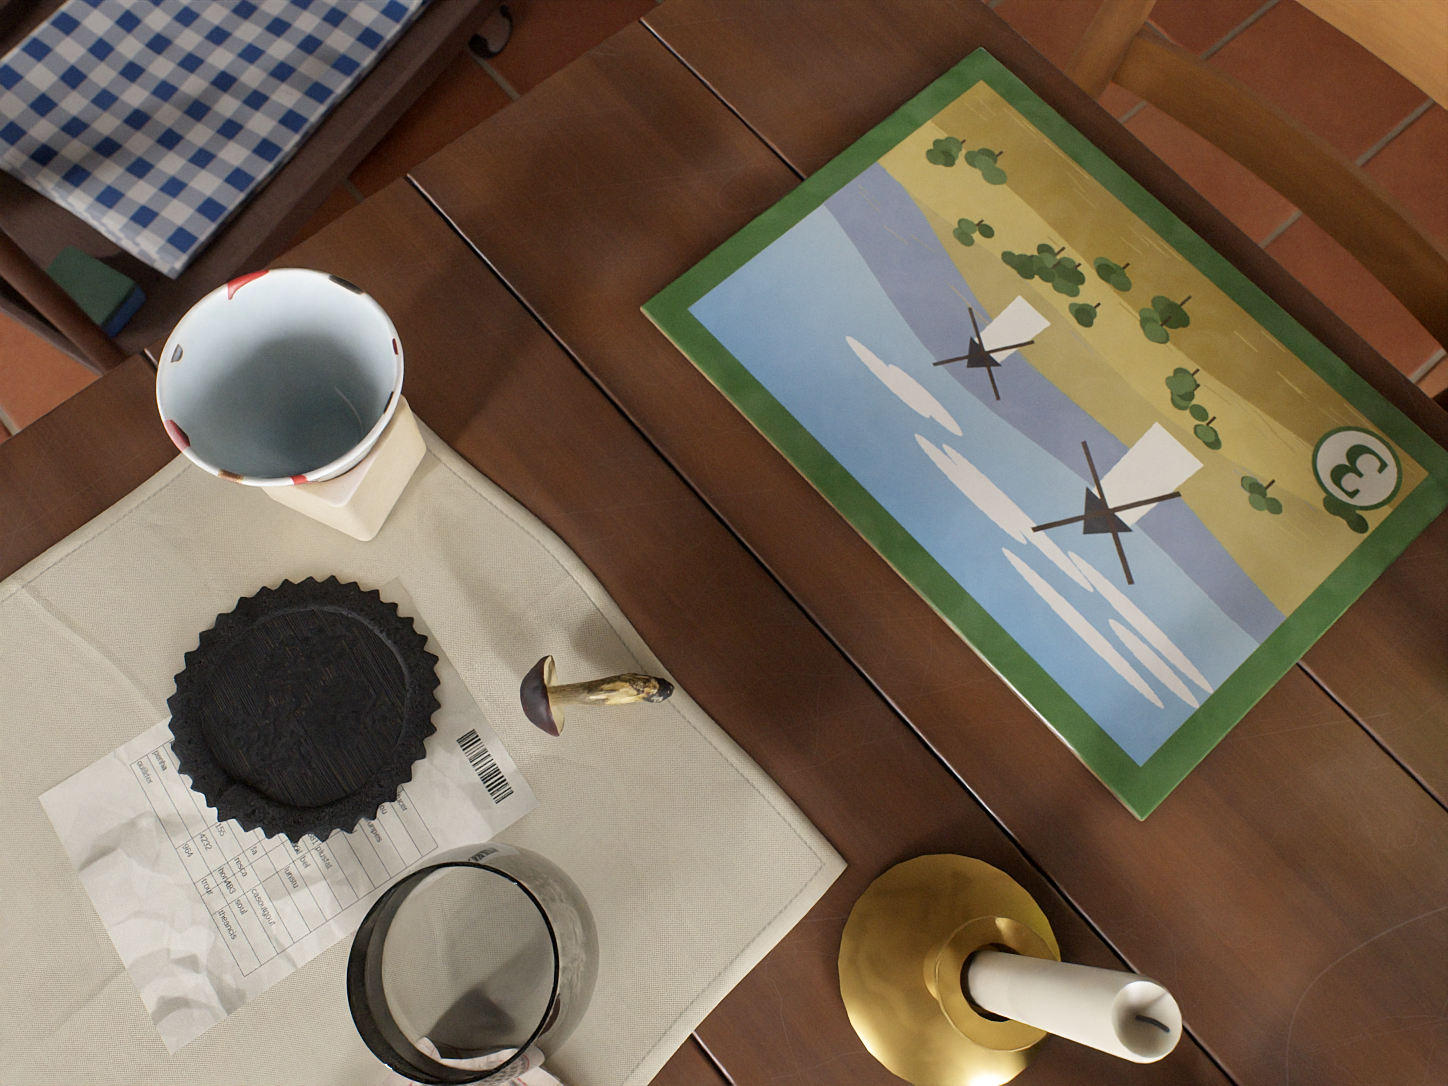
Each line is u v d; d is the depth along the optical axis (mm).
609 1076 456
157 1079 451
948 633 515
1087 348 555
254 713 493
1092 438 541
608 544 523
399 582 514
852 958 466
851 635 514
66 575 510
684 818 487
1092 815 493
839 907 479
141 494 522
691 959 470
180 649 502
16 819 479
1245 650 512
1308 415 548
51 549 513
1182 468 538
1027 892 479
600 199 578
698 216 576
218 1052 455
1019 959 367
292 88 1321
